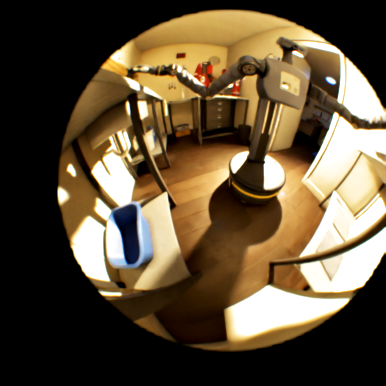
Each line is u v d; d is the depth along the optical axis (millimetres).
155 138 1341
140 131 304
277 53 420
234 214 786
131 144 934
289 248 571
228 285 395
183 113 1862
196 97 1044
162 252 347
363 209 275
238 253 567
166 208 534
